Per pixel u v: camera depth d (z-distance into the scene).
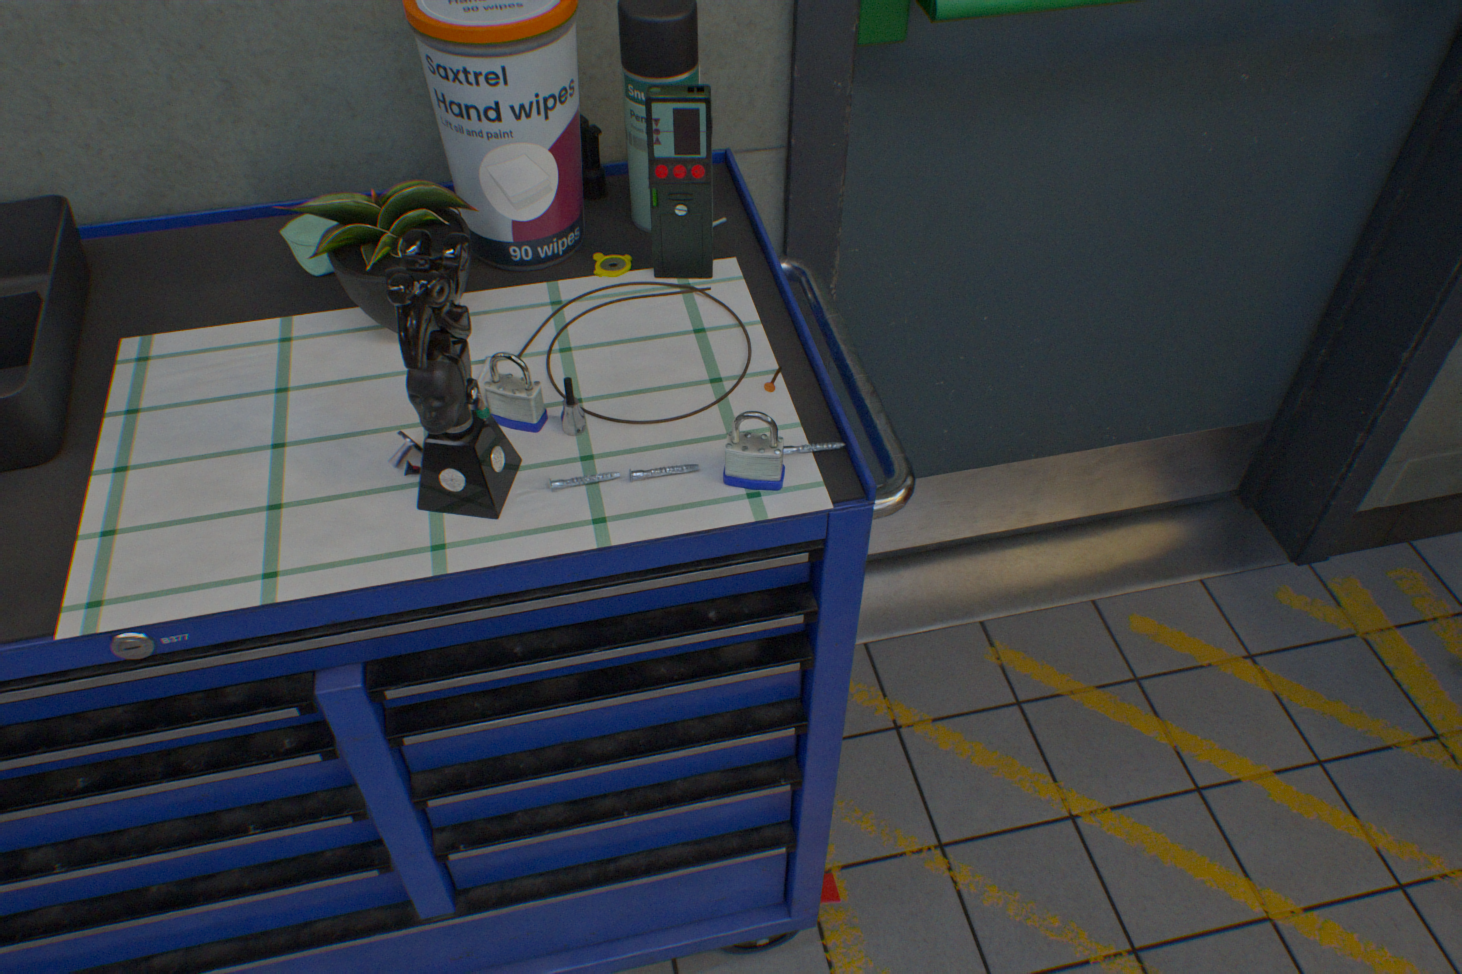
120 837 0.937
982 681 1.796
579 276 0.998
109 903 1.001
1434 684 1.792
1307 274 1.692
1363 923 1.531
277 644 0.780
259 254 1.020
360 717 0.865
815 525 0.823
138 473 0.831
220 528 0.794
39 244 0.971
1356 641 1.850
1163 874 1.578
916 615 1.879
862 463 0.823
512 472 0.821
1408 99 1.500
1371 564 1.961
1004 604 1.894
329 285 0.989
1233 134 1.477
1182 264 1.620
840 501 0.816
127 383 0.899
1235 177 1.528
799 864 1.221
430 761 0.963
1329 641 1.851
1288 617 1.882
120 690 0.813
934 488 1.850
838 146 1.166
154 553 0.779
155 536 0.789
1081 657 1.827
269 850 1.006
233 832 0.940
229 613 0.753
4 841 0.910
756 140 1.155
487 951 1.249
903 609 1.887
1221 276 1.655
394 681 0.846
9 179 1.016
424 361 0.695
